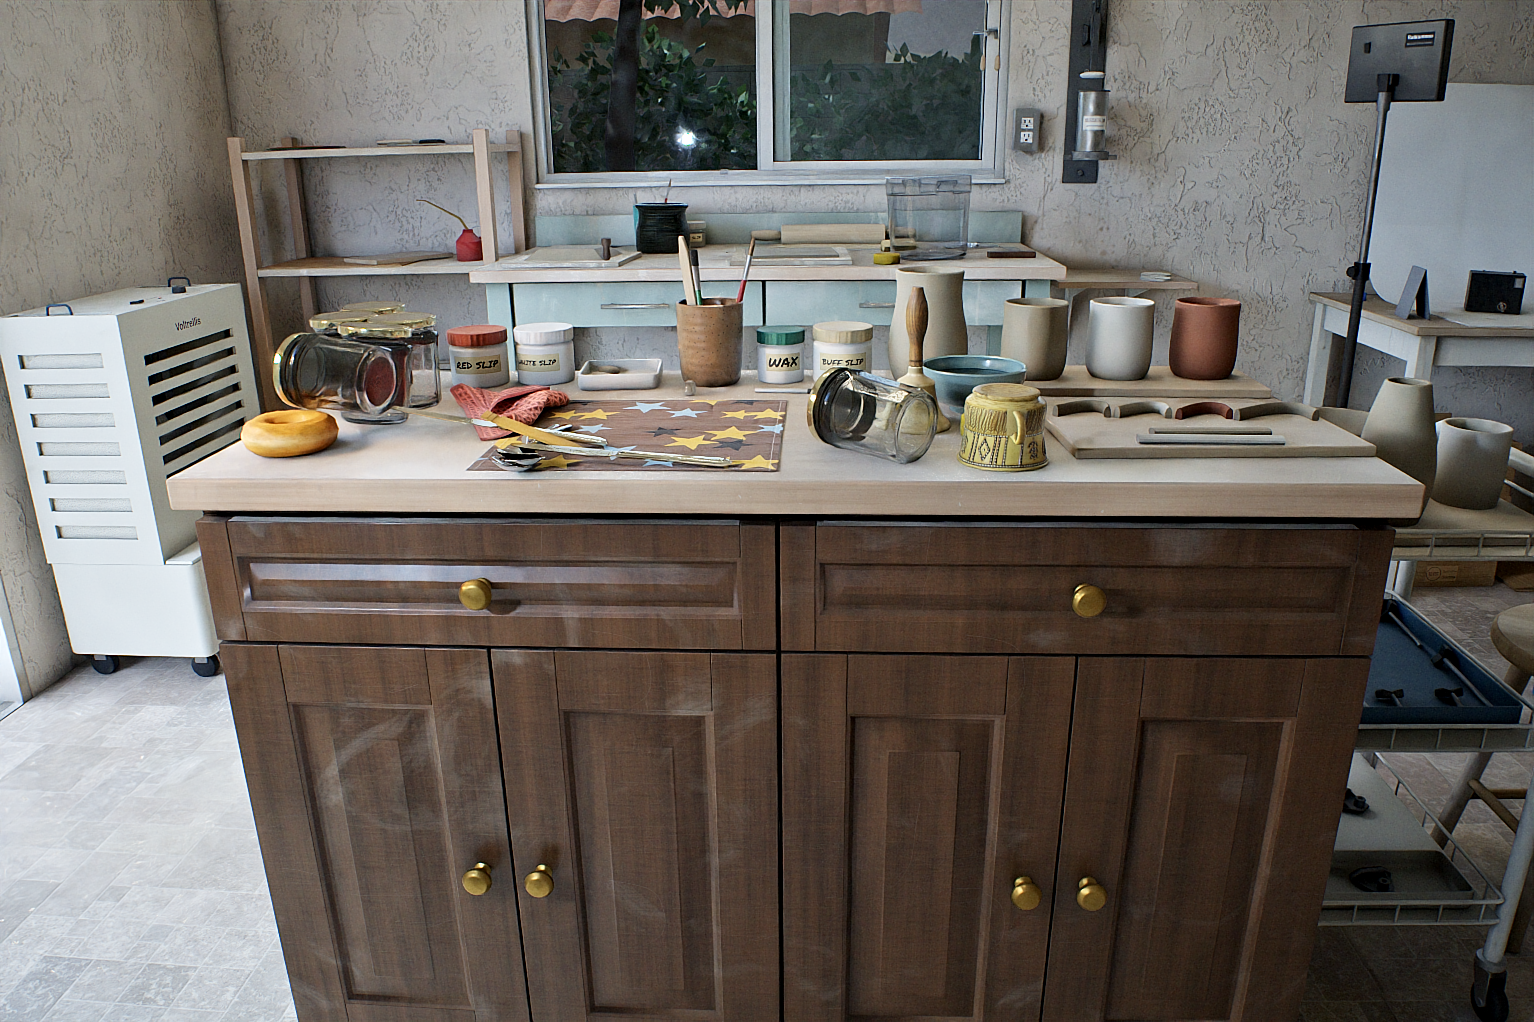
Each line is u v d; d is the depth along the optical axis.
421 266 2.992
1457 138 3.017
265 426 1.155
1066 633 1.123
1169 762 1.167
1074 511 1.053
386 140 3.037
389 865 1.269
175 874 1.822
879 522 1.108
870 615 1.131
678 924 1.271
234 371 2.757
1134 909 1.235
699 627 1.144
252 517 1.148
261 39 3.166
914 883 1.234
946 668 1.143
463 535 1.126
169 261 2.952
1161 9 3.004
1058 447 1.164
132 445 2.305
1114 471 1.077
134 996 1.547
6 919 1.703
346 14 3.132
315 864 1.274
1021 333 1.410
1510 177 3.041
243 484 1.094
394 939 1.305
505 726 1.196
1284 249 3.195
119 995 1.549
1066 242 3.228
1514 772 2.054
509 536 1.123
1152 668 1.130
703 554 1.117
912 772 1.187
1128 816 1.190
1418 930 1.644
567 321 2.715
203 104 3.096
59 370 2.259
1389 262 3.111
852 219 3.205
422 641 1.169
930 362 1.350
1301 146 3.098
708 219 3.229
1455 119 3.001
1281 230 3.178
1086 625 1.118
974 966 1.276
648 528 1.112
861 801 1.209
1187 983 1.260
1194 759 1.163
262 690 1.201
